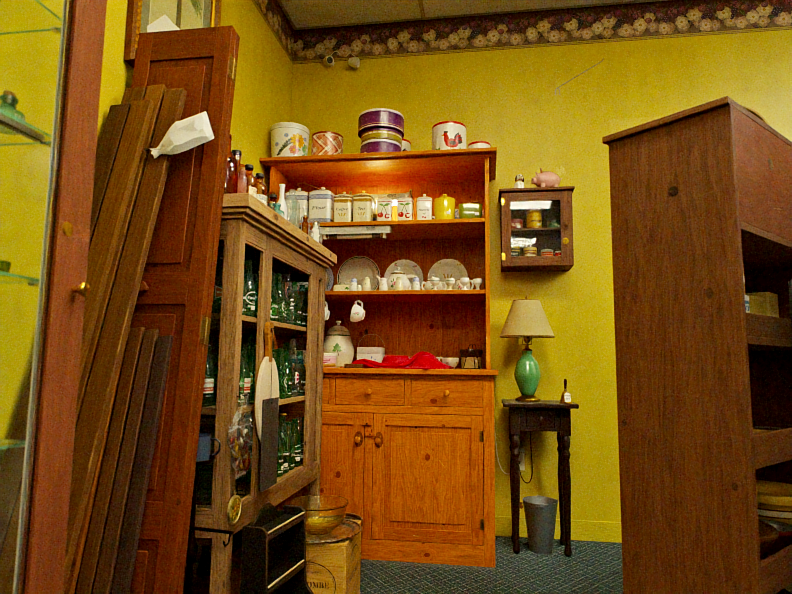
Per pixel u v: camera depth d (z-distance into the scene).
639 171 1.522
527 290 3.157
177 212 1.724
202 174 1.738
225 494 1.710
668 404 1.412
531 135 3.256
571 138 3.220
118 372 1.472
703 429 1.343
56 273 1.027
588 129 3.211
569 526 2.717
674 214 1.439
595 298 3.098
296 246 2.294
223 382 1.753
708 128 1.391
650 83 3.190
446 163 2.956
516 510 2.758
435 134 3.015
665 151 1.471
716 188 1.365
